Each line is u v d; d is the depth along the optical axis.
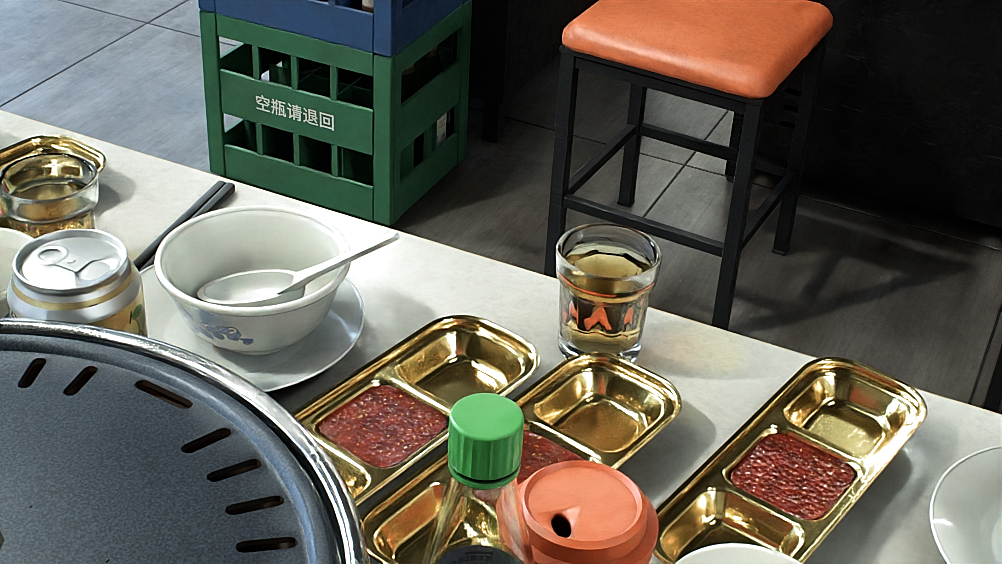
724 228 2.422
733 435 0.758
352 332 0.825
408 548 0.706
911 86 2.320
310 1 2.197
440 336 0.828
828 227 2.442
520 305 0.887
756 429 0.770
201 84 2.776
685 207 2.474
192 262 0.837
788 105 2.676
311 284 0.852
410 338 0.816
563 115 2.094
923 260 2.369
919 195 2.408
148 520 0.562
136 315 0.709
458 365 0.832
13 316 0.694
